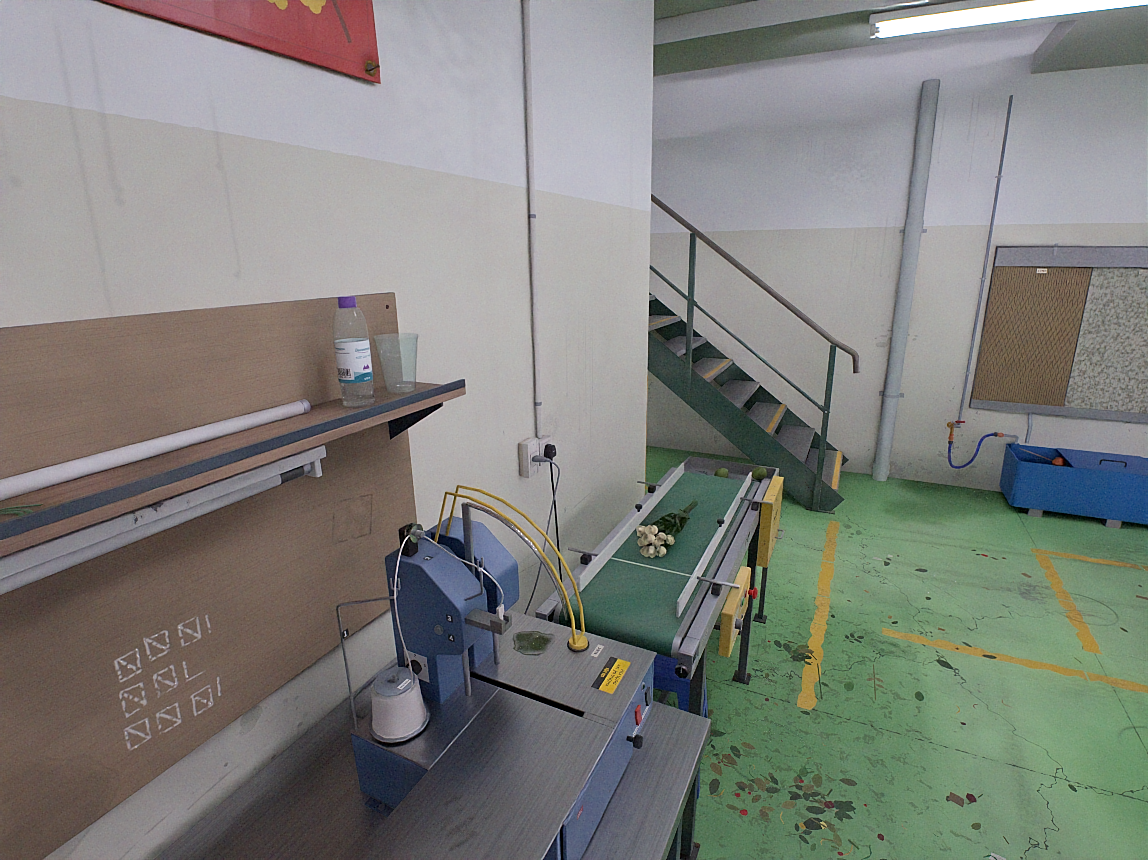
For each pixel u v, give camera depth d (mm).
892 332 4451
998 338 4208
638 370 2866
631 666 1169
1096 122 3660
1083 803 1883
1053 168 3822
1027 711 2292
